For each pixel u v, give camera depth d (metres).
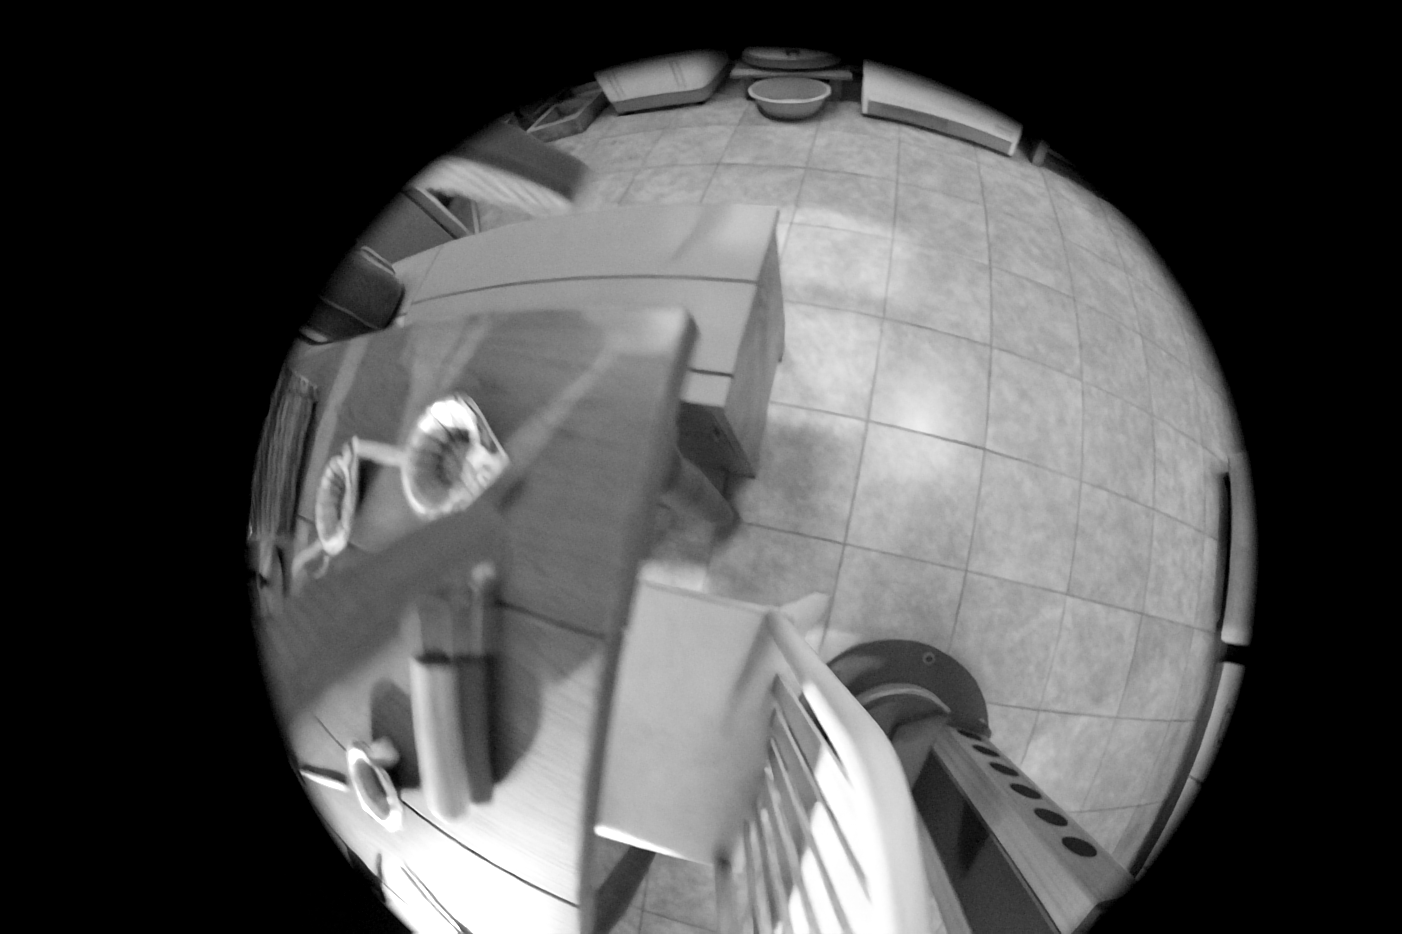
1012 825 0.418
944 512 0.953
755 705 0.564
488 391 0.254
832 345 0.999
